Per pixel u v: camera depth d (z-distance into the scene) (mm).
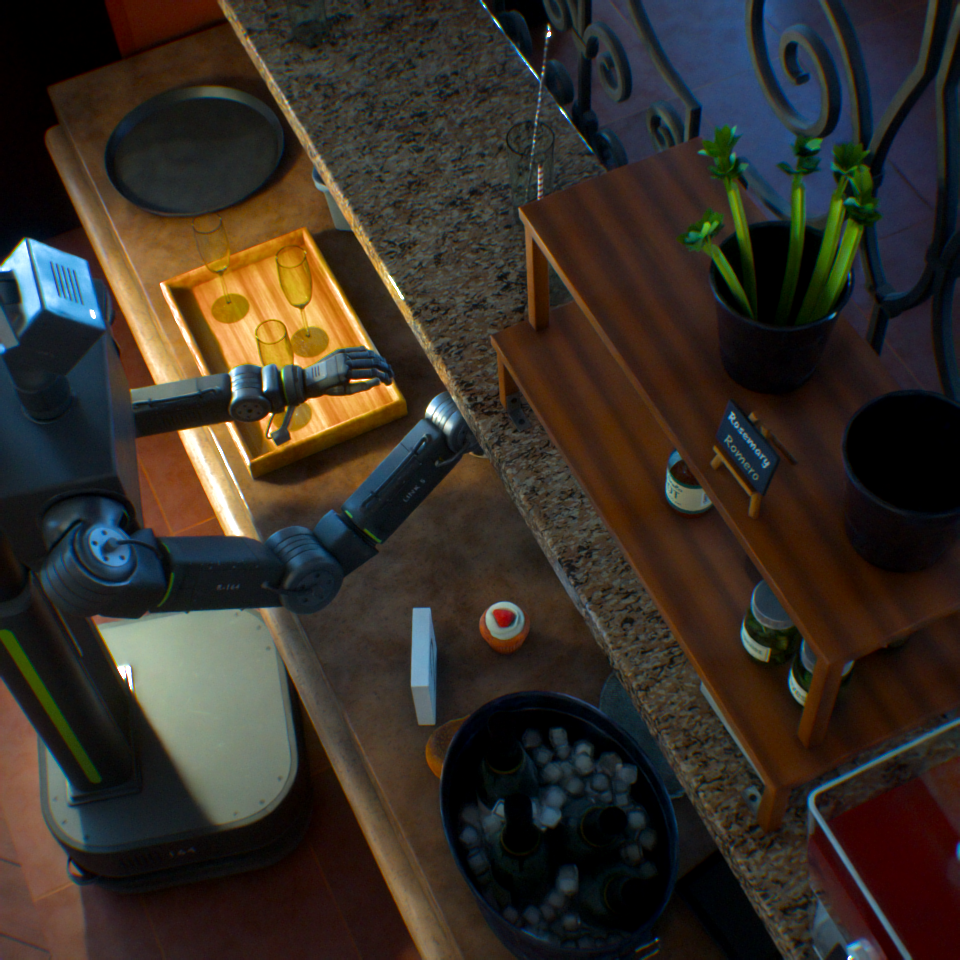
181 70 3203
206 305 2851
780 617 1618
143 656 2889
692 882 2181
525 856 2006
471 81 2405
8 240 3750
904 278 3594
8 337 1132
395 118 2371
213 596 2090
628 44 4061
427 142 2340
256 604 2140
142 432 2520
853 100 1621
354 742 2436
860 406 1630
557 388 1913
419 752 2366
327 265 2845
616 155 2293
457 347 2128
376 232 2248
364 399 2717
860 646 1482
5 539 2168
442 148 2331
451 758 2119
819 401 1636
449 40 2457
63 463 2000
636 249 1761
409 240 2237
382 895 2878
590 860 2063
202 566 2055
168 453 3440
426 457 2176
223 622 2919
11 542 2060
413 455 2175
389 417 2685
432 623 2390
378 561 2550
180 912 2881
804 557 1537
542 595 2500
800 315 1648
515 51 2436
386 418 2683
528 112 2362
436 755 2329
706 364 1670
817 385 1647
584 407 1895
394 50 2452
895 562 1502
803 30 1668
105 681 2660
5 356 1877
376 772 2352
